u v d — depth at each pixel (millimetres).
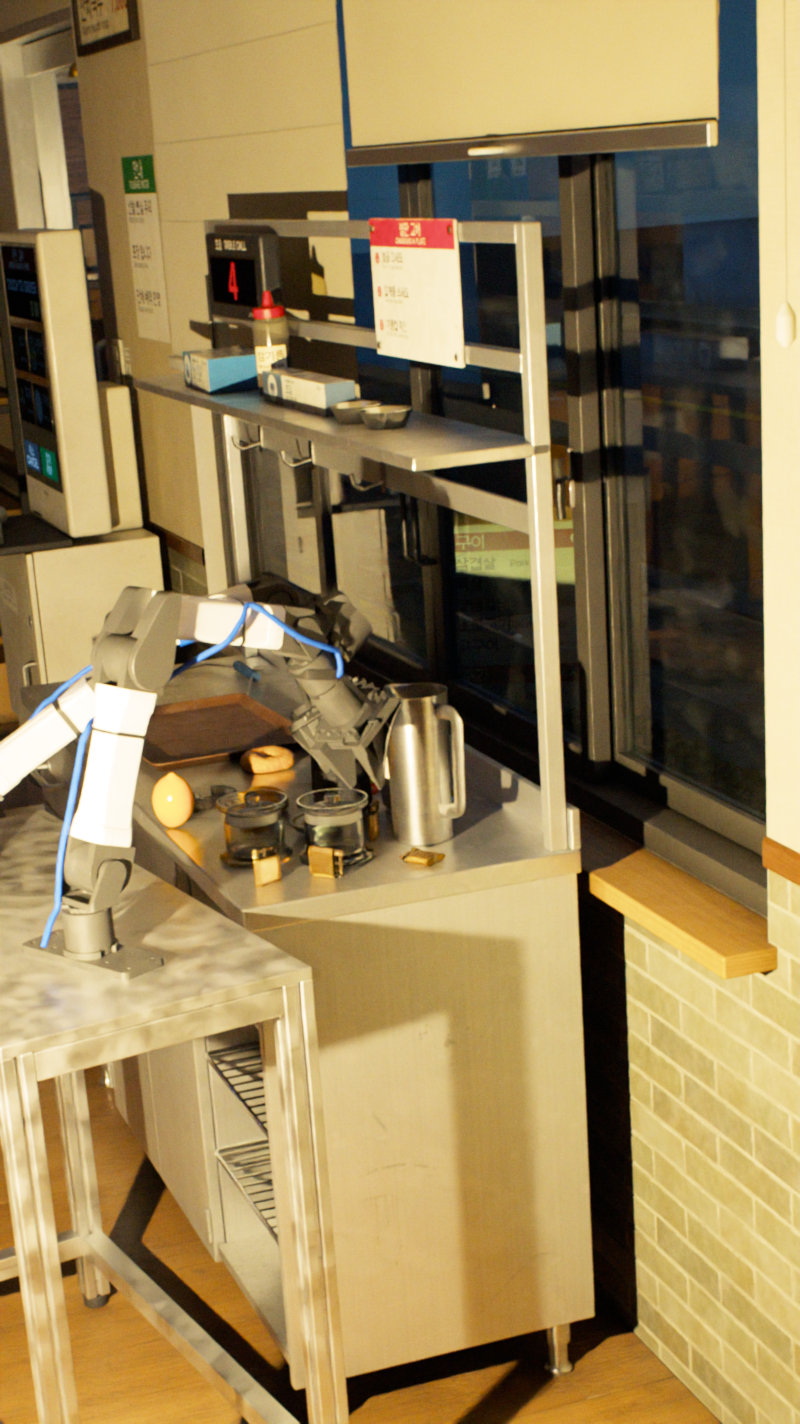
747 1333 3055
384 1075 3072
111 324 5603
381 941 3012
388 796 3225
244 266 3818
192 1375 3420
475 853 3079
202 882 3110
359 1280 3153
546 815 3051
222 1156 3456
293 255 4010
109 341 5655
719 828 3100
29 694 4229
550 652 2972
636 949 3187
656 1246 3308
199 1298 3651
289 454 3929
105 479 5218
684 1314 3247
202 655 2752
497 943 3071
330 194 3770
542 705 2997
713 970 2790
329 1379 2845
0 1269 3539
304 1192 2745
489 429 3053
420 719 3064
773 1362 2992
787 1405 2974
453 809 3091
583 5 2758
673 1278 3263
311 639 2831
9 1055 2502
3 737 7098
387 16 3382
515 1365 3378
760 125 2481
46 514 5464
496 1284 3231
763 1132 2906
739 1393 3113
